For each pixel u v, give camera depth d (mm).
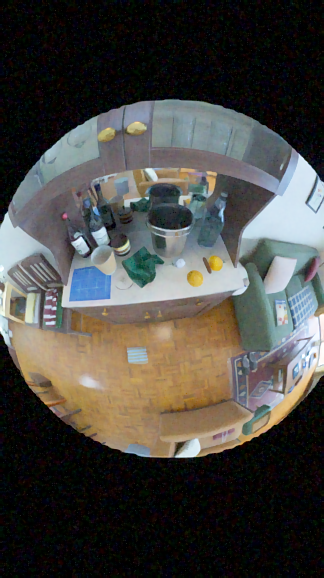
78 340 1112
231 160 167
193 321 1331
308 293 1077
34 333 977
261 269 983
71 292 489
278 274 832
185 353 1179
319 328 1208
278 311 961
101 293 502
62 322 782
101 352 1100
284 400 668
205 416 606
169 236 439
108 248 488
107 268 478
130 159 157
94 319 1250
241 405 631
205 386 1010
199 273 536
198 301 616
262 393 876
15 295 1002
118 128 83
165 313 879
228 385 1002
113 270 527
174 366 1112
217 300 739
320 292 997
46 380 635
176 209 523
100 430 490
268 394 844
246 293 1034
